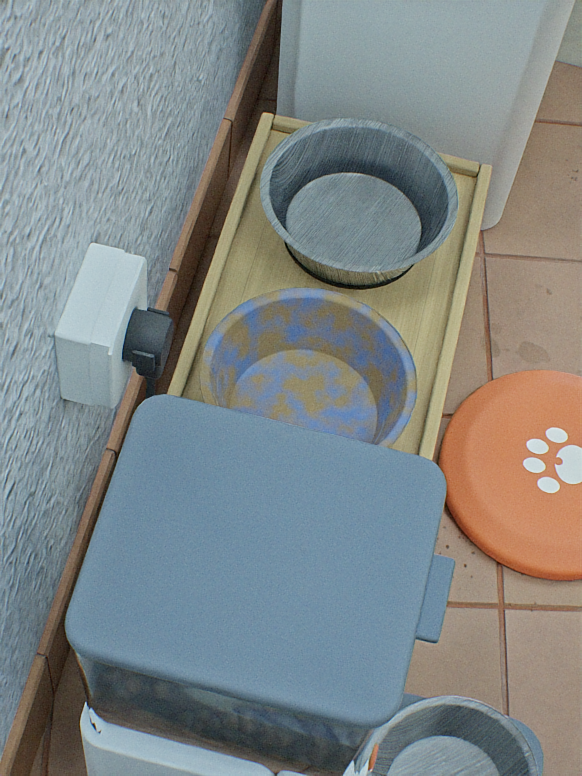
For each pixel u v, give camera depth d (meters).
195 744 1.012
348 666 0.903
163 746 1.032
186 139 1.336
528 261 1.574
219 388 1.229
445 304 1.330
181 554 0.935
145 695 1.006
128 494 0.954
